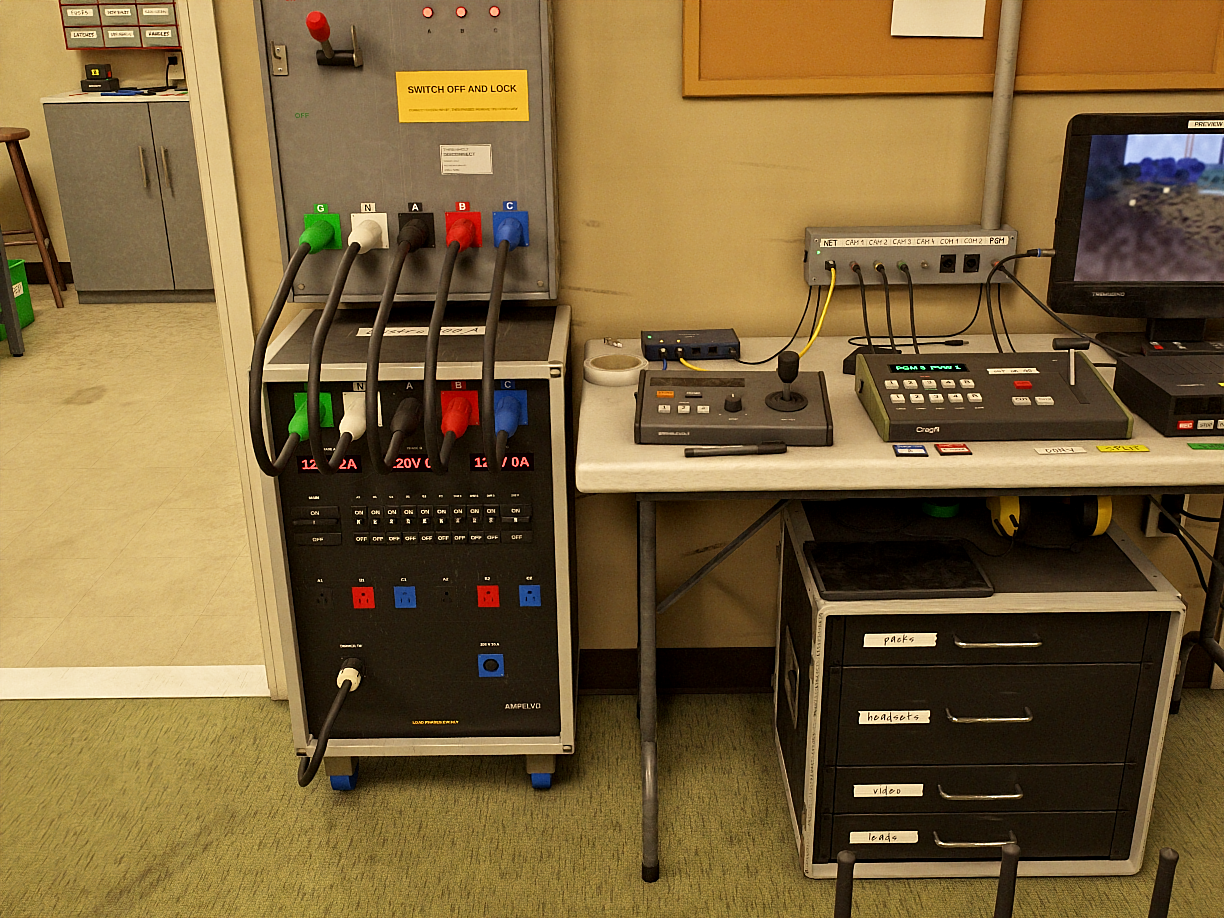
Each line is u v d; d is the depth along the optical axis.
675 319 2.219
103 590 2.950
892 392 1.775
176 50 5.512
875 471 1.658
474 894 1.964
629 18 2.033
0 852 2.073
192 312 5.358
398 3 1.870
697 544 2.382
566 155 2.113
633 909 1.928
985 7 2.017
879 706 1.889
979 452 1.676
